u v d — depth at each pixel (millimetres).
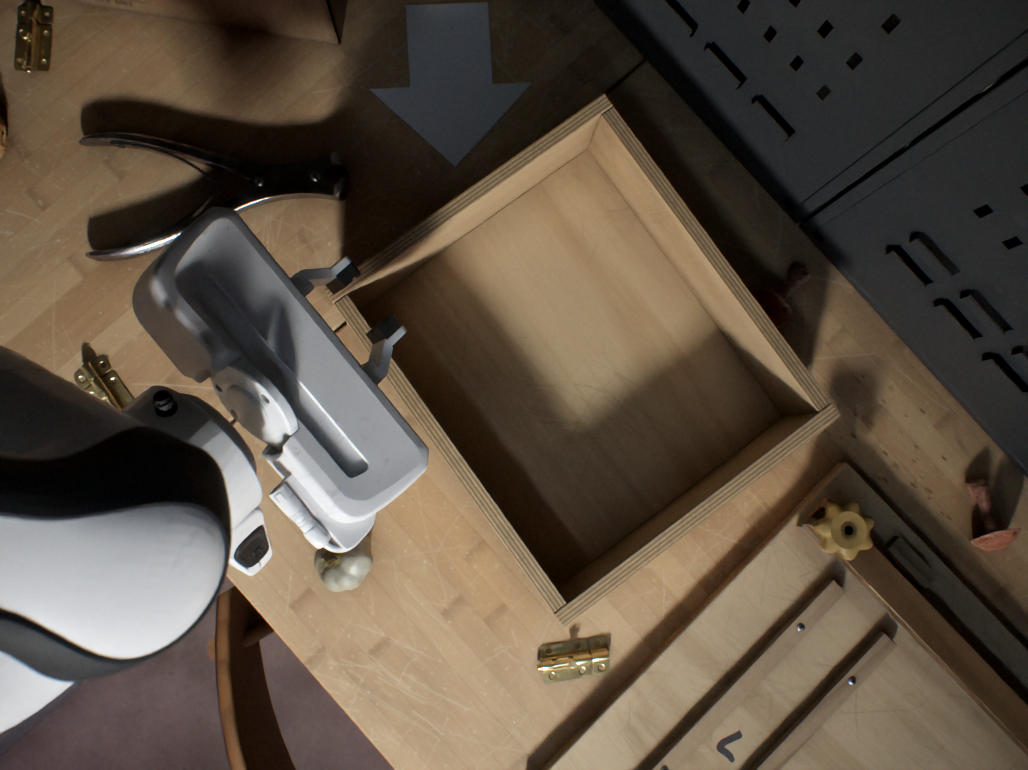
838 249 778
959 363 751
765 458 694
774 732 753
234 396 560
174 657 1670
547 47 812
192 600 380
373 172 796
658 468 767
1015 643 768
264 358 558
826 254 801
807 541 768
